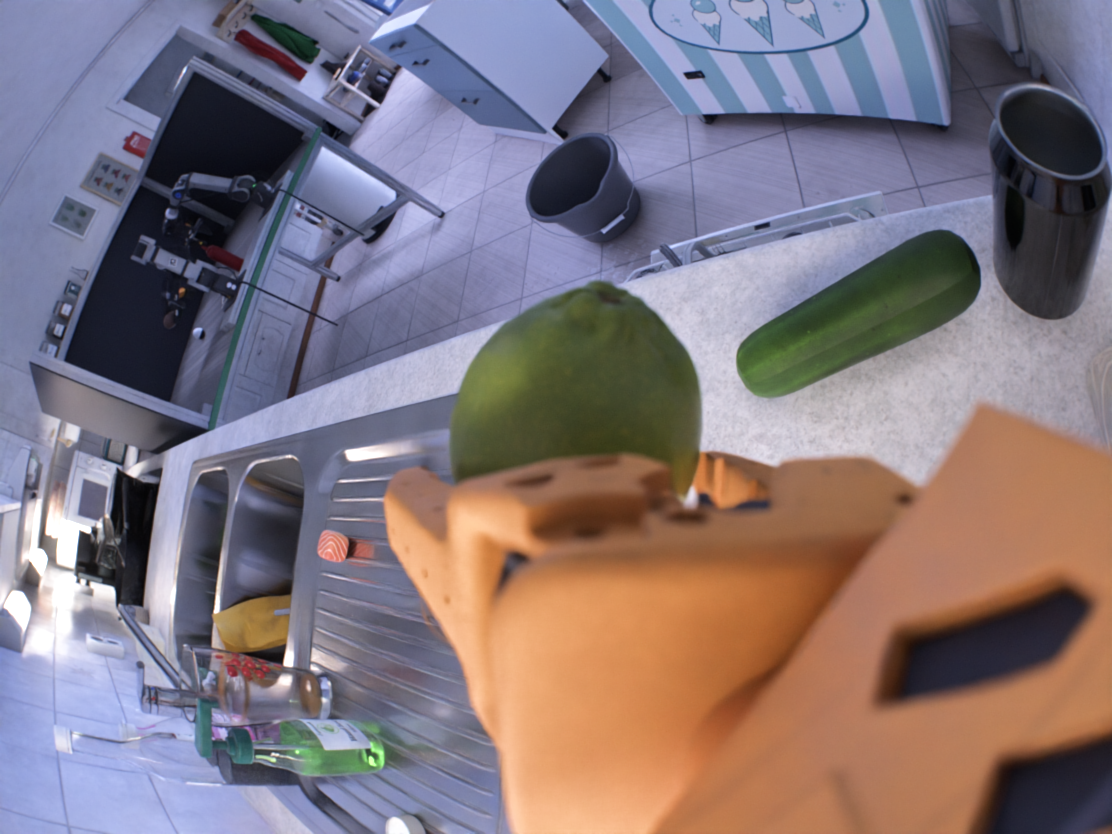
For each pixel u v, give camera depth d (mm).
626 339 105
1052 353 189
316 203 2674
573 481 59
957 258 193
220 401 1572
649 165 1713
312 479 619
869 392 260
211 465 956
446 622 81
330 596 541
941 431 227
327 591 547
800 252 310
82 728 521
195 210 2398
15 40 883
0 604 667
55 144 2070
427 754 389
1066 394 179
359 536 535
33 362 1046
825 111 1211
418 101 3426
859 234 285
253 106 1794
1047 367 190
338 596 529
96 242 2429
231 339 1626
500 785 336
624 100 1916
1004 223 168
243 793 571
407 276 2530
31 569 1272
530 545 52
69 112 2110
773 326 266
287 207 1838
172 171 2120
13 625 652
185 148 1976
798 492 52
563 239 1872
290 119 1851
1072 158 137
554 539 51
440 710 396
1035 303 185
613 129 1901
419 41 1612
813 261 302
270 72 3453
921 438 234
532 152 2194
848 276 245
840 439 264
